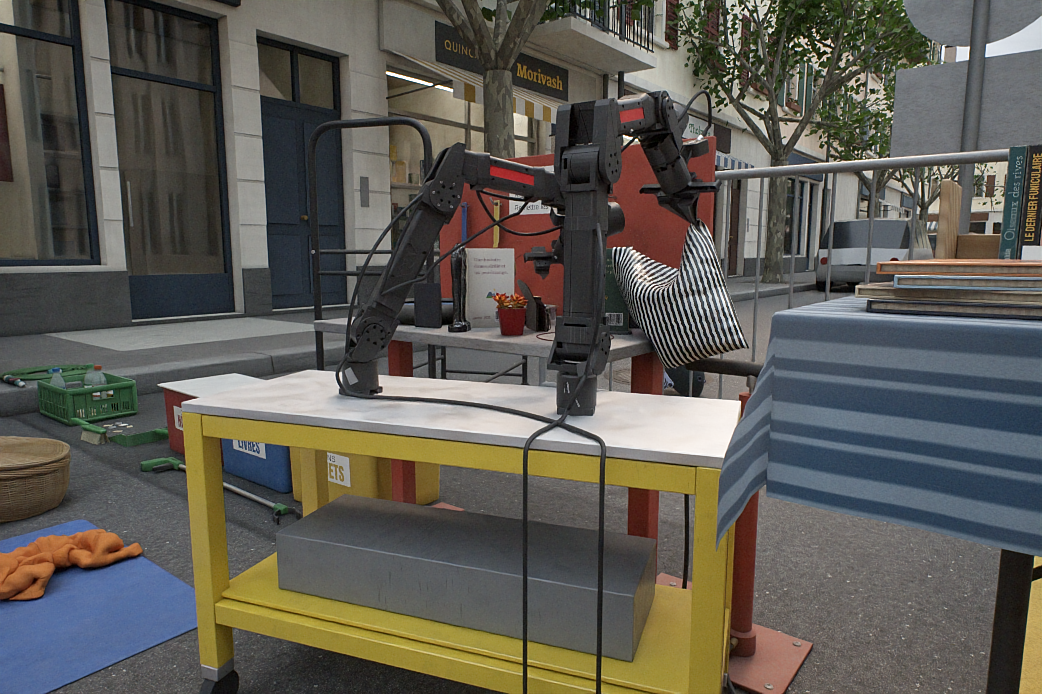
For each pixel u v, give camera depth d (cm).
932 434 48.7
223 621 111.8
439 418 97.8
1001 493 46.3
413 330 147.0
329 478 202.5
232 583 116.6
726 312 121.4
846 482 52.4
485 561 102.8
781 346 54.7
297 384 122.9
